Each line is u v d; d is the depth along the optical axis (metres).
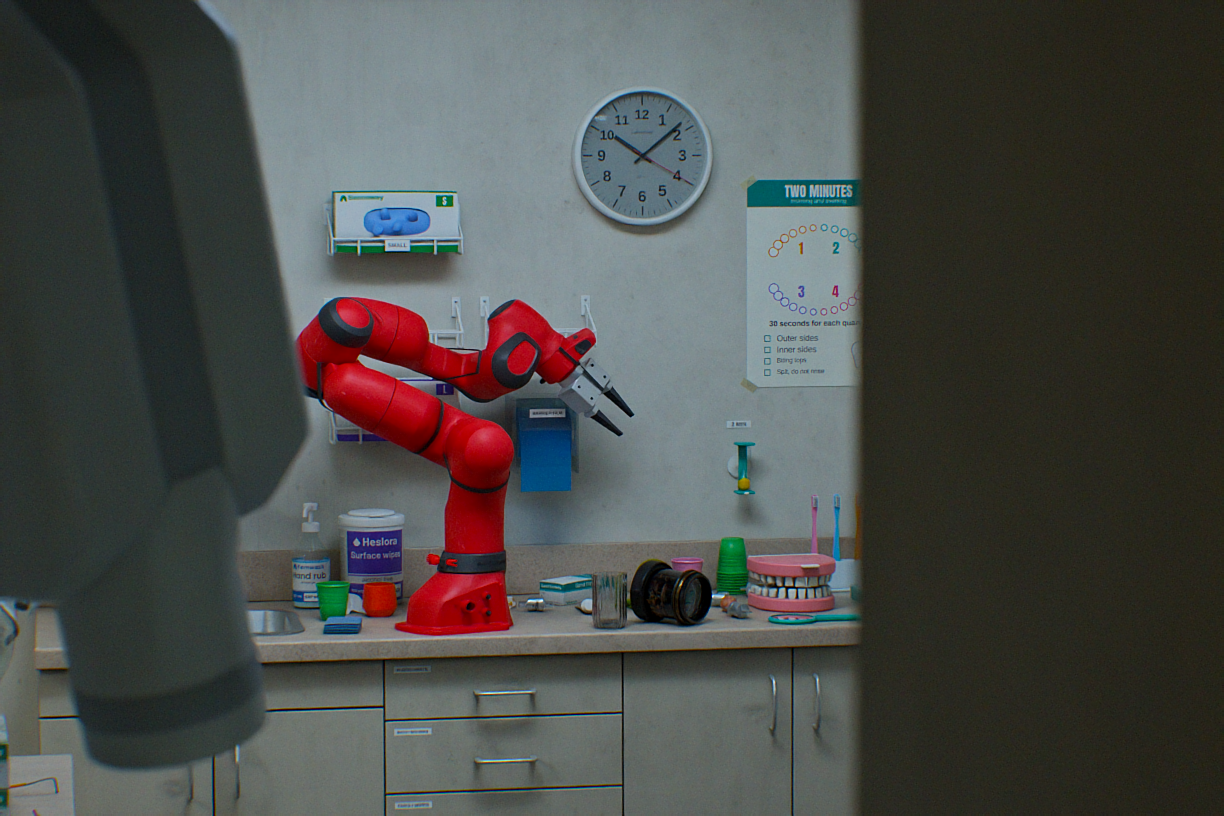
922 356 0.565
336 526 6.075
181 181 1.118
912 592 0.574
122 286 1.099
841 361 6.227
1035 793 0.504
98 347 1.088
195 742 1.150
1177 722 0.440
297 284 6.031
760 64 6.161
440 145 6.062
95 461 1.089
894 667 0.588
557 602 5.970
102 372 1.089
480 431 5.567
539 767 5.624
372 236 5.960
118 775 5.494
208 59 1.123
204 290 1.128
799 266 6.199
